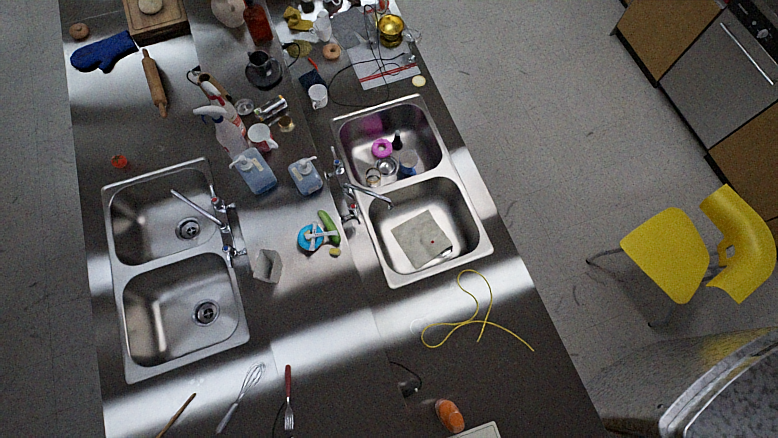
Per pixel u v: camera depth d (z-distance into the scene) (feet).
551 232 8.763
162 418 4.707
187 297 5.815
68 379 7.625
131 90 6.310
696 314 8.182
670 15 8.914
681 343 6.737
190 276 5.824
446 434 4.682
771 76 7.461
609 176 9.255
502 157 9.396
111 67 6.460
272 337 4.573
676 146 9.552
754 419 4.605
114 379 4.848
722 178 9.175
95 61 6.428
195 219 6.235
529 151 9.460
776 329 5.261
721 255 7.079
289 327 4.613
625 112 9.872
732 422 4.591
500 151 9.452
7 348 7.806
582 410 4.787
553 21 10.869
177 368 4.896
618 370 7.146
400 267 5.999
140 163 5.866
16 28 10.577
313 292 4.756
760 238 6.499
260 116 5.436
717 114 8.654
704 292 8.341
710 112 8.787
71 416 7.407
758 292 8.354
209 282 5.889
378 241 5.494
